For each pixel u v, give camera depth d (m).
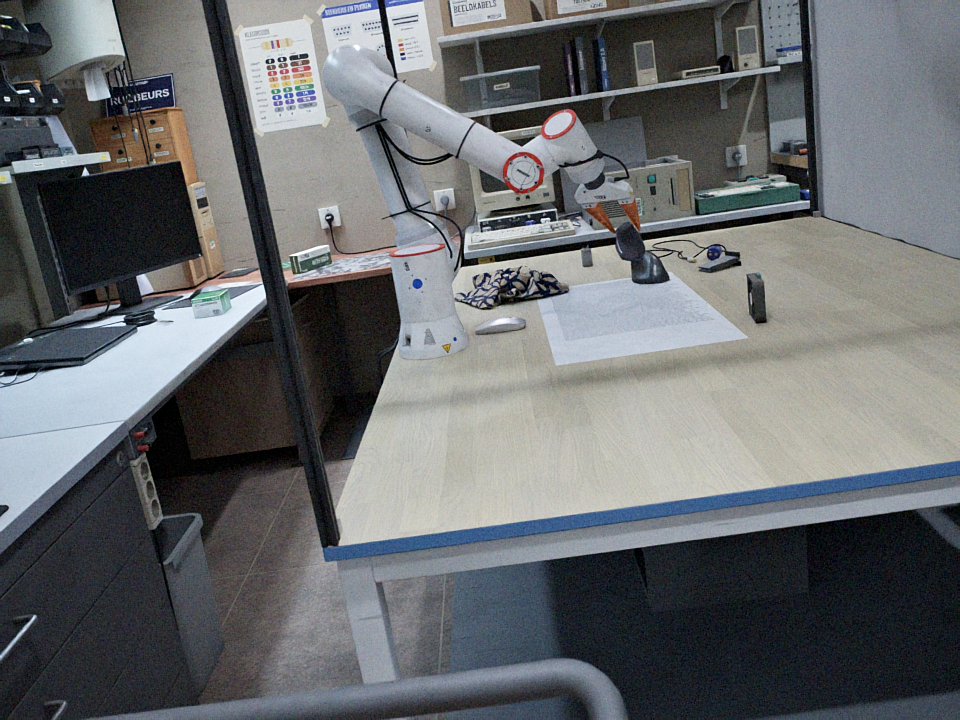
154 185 3.020
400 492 1.112
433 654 2.000
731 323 1.636
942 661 1.377
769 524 0.995
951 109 1.799
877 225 2.253
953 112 1.794
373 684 0.510
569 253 2.650
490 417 1.335
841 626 1.506
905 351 1.338
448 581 2.308
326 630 2.165
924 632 1.454
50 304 3.192
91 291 3.533
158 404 1.975
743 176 3.639
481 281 2.313
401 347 1.748
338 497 2.954
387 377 1.634
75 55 2.910
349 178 3.626
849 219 2.439
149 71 3.500
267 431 3.303
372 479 1.167
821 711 1.314
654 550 1.596
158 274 3.362
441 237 1.829
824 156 2.545
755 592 1.620
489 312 2.034
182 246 3.135
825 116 2.484
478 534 0.988
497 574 1.858
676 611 1.627
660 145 3.601
